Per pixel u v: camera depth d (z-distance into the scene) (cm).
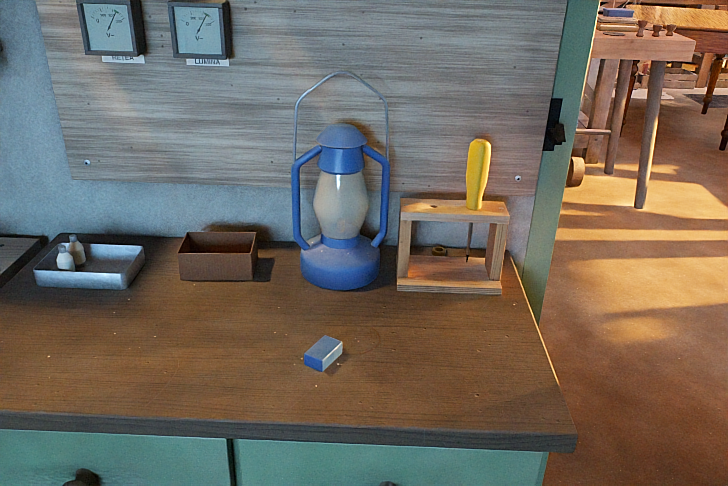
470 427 65.4
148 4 84.3
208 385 70.1
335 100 89.6
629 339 216.9
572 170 335.8
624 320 227.3
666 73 603.9
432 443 65.9
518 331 81.1
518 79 87.5
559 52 87.5
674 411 185.0
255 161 94.3
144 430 66.2
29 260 97.9
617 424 179.4
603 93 358.2
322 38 85.7
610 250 276.7
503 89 88.2
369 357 75.4
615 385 194.8
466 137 91.6
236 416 65.8
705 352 211.4
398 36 85.3
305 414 66.4
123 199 99.8
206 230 102.0
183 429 66.0
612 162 357.7
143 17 85.1
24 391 68.3
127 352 74.9
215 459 70.3
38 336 77.3
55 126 94.5
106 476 72.0
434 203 88.5
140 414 65.7
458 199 98.2
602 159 385.9
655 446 172.2
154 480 72.1
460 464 69.5
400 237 87.3
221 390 69.4
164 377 71.1
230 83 89.0
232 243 95.3
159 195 99.3
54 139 95.5
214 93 89.7
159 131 92.5
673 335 219.8
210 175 95.6
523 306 86.5
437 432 65.2
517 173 94.0
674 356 208.9
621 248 278.7
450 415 66.9
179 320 81.2
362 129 91.5
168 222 101.5
